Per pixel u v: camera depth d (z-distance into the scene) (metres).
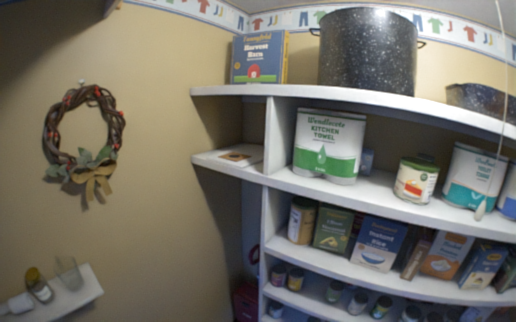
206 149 0.906
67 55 0.297
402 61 0.423
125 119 0.537
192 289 0.953
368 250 0.604
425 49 0.581
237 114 1.048
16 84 0.173
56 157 0.330
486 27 0.380
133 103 0.549
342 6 0.691
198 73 0.760
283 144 0.712
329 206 0.686
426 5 0.501
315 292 0.819
